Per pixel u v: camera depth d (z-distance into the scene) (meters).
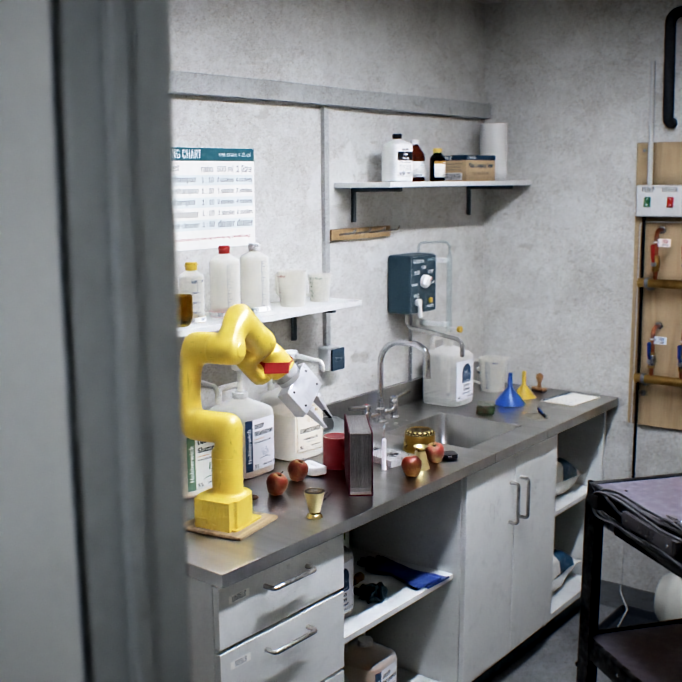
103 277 0.890
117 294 0.892
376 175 3.570
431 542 3.153
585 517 2.286
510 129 4.058
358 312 3.559
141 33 0.897
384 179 3.443
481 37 4.056
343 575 2.575
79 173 0.859
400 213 3.709
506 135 3.933
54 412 0.853
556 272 4.004
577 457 3.995
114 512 0.924
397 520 3.233
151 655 0.977
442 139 3.890
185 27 2.795
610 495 2.136
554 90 3.907
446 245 3.982
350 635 2.703
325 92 3.242
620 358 3.867
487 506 3.155
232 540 2.385
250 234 3.080
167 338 0.957
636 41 3.661
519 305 4.135
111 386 0.908
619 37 3.703
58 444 0.860
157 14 0.910
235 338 2.420
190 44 2.816
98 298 0.887
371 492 2.709
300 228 3.267
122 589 0.940
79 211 0.862
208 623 2.240
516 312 4.149
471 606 3.137
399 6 3.589
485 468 3.121
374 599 2.893
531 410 3.681
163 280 0.946
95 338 0.889
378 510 2.627
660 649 2.245
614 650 2.249
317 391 2.725
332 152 3.362
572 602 3.838
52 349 0.846
